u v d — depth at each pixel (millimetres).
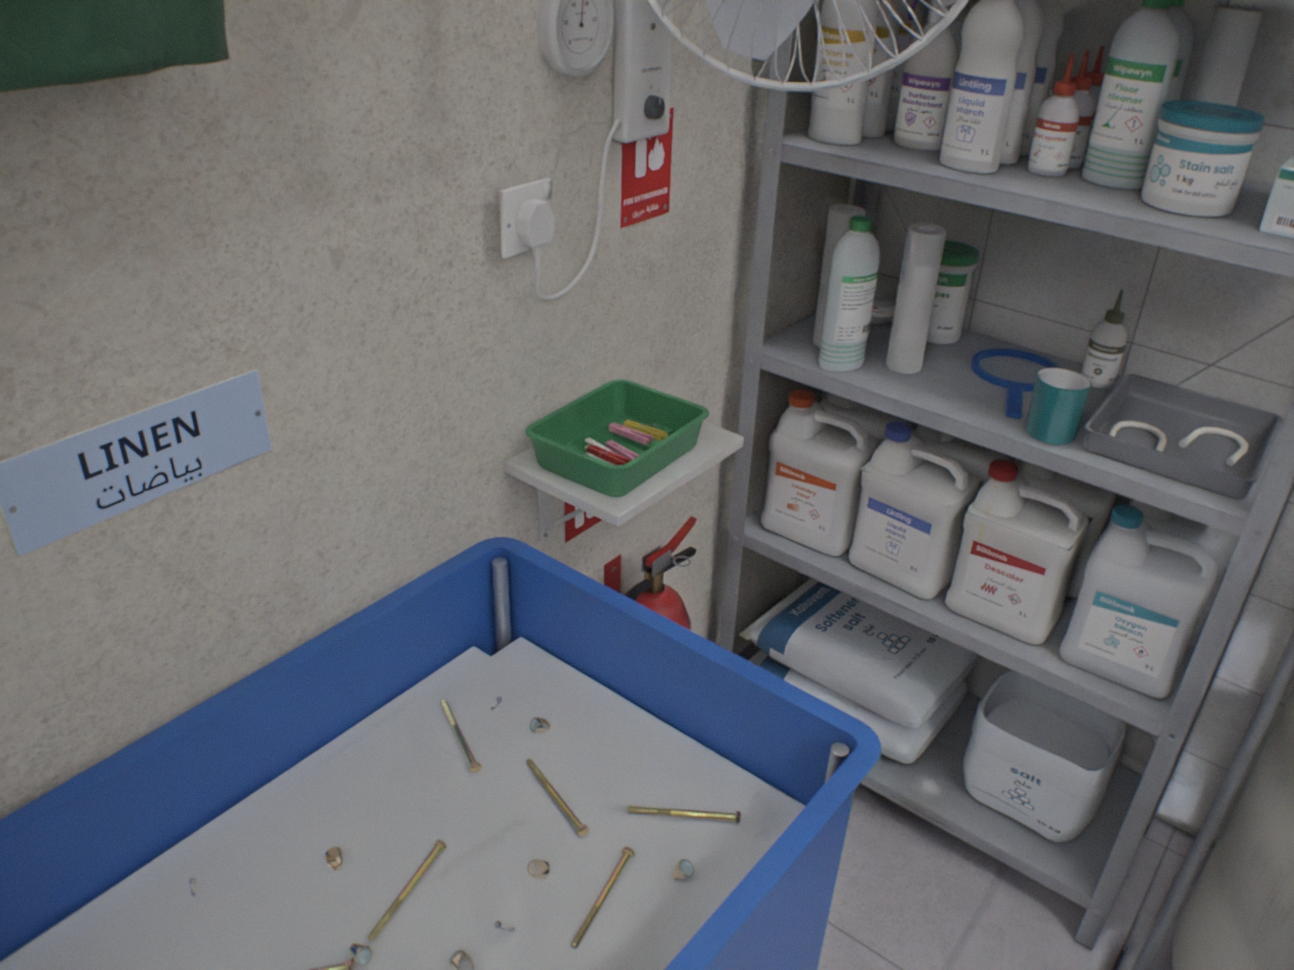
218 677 1192
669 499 1887
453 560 1408
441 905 1096
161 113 913
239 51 950
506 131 1253
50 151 849
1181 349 1741
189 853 1139
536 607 1447
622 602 1342
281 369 1114
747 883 972
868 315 1719
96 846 1069
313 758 1270
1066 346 1868
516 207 1263
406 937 1061
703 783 1260
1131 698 1636
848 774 1097
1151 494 1461
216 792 1180
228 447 1091
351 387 1201
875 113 1655
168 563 1084
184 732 1113
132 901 1081
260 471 1139
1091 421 1539
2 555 936
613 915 1094
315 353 1143
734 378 1922
